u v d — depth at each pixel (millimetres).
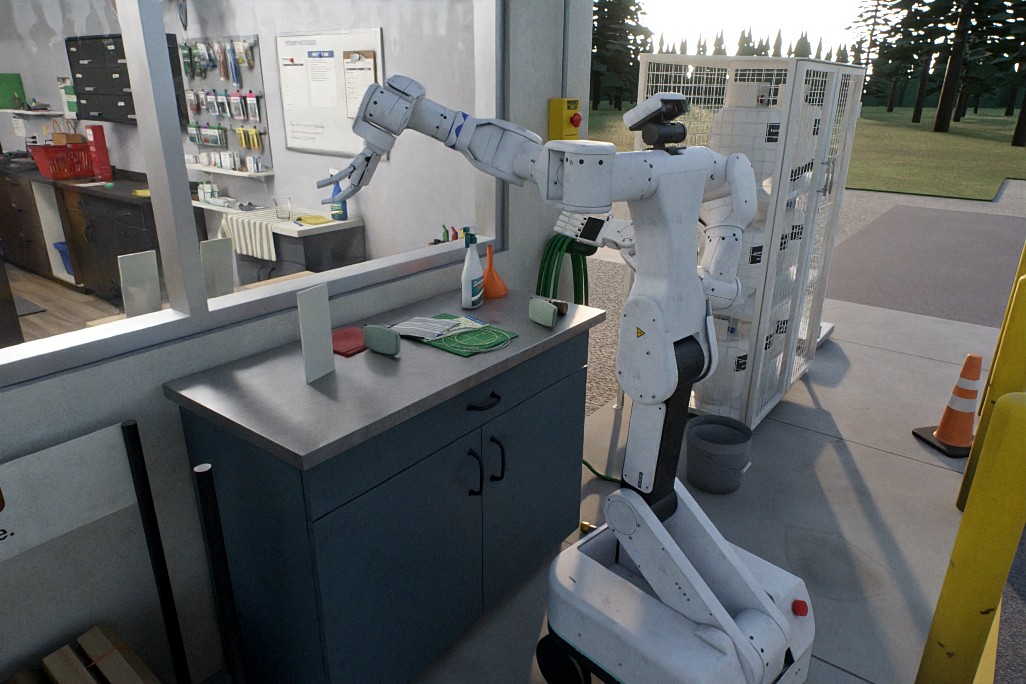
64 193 4984
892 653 2037
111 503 1476
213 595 1873
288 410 1468
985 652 2045
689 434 2826
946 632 1618
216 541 1336
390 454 1549
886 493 2854
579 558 1852
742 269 3095
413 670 1811
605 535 1995
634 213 1509
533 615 2163
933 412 3588
